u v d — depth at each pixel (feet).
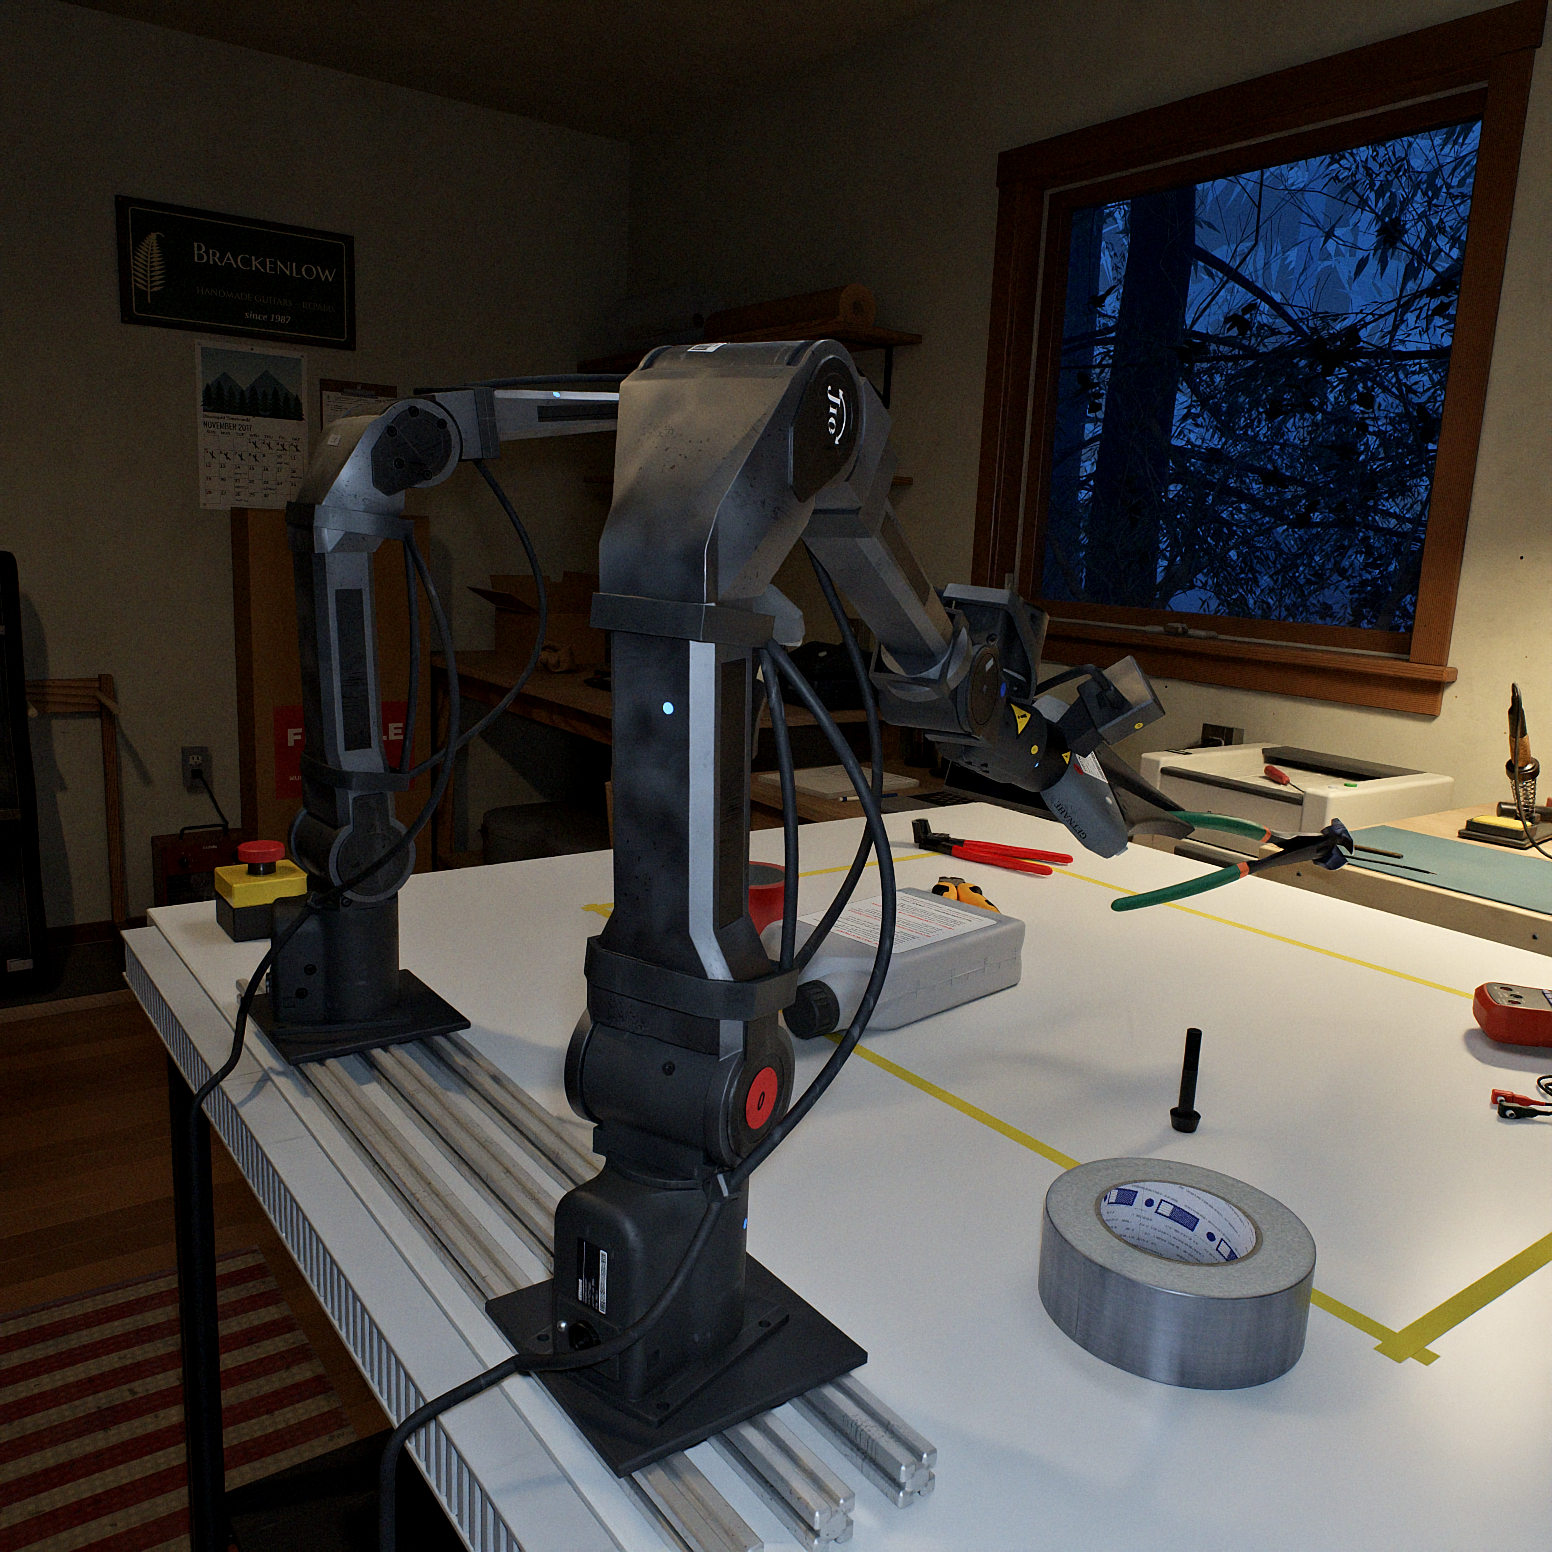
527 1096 2.646
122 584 11.360
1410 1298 2.184
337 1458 4.607
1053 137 8.772
